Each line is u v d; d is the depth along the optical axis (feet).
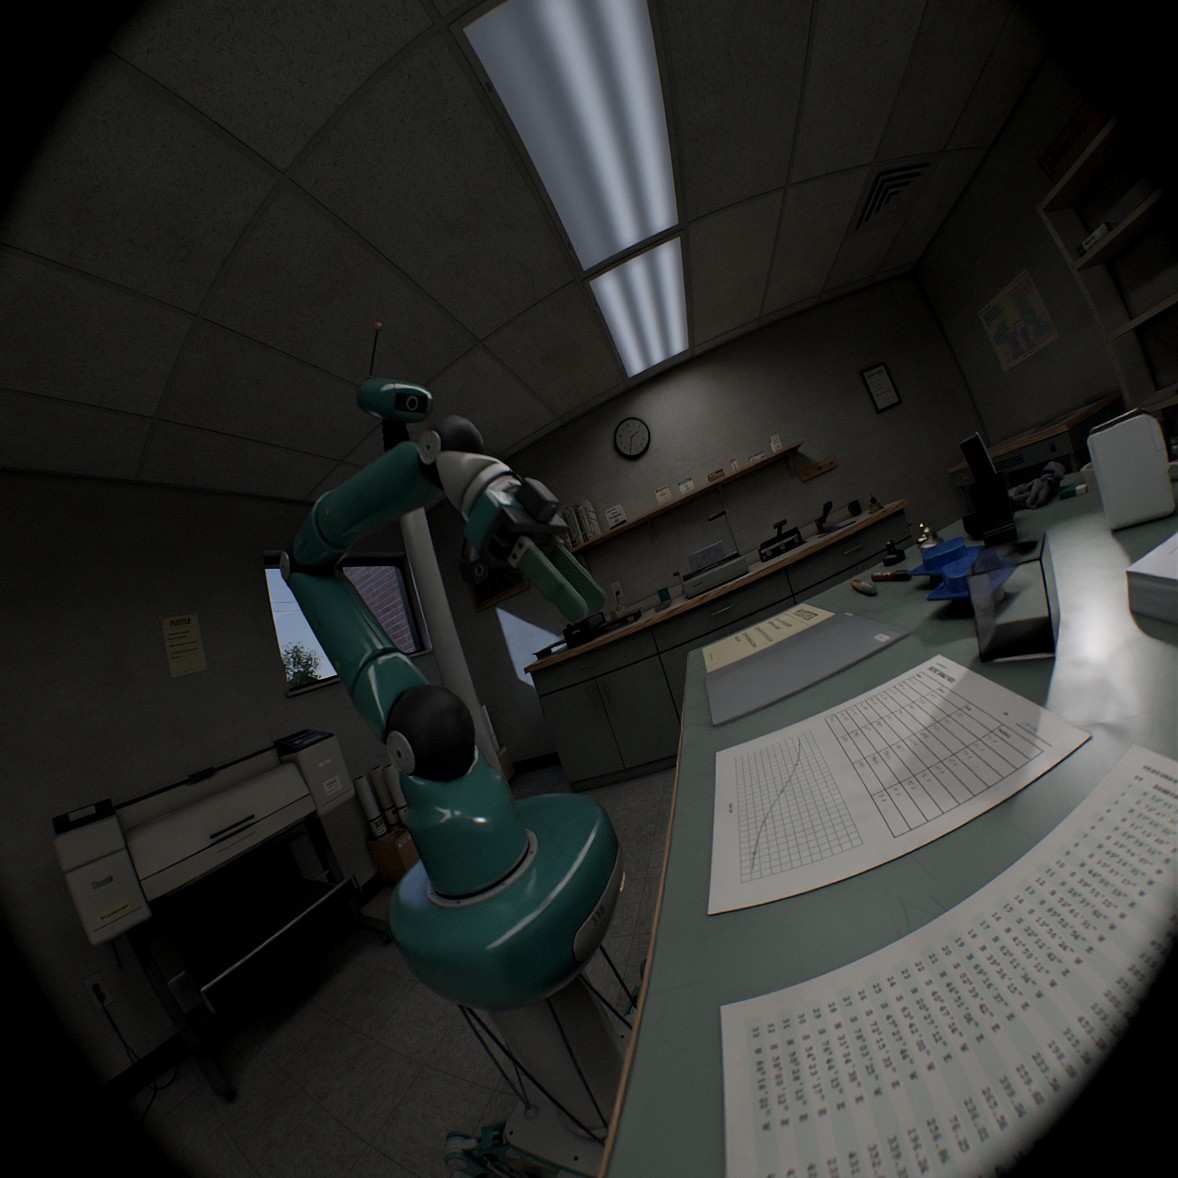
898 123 2.846
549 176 3.422
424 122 2.302
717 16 1.820
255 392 4.111
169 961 1.935
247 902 3.191
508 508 1.077
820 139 3.343
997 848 0.326
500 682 10.925
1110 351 1.887
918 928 0.323
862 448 7.866
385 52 1.536
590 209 4.079
